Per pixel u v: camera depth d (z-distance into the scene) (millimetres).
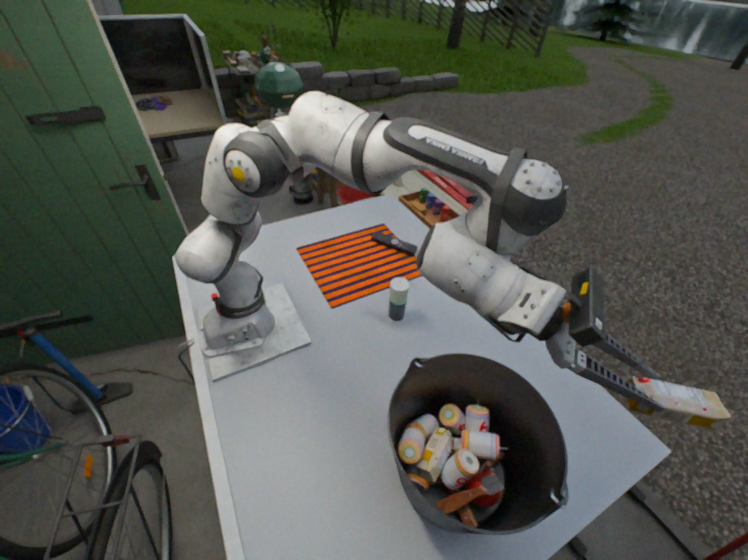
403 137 452
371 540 697
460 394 836
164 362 1901
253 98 4462
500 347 1054
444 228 476
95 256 1530
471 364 777
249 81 4514
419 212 1676
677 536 1381
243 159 523
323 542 692
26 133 1168
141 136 1279
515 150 430
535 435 708
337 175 538
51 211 1353
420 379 775
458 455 708
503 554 687
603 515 1445
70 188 1320
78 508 1400
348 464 798
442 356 761
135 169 1346
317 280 1235
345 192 2678
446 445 742
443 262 458
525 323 408
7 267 1444
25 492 1434
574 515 740
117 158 1302
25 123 1150
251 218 762
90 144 1246
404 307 1081
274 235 1426
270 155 523
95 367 1865
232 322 954
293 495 749
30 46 1034
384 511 734
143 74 2967
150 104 2779
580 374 447
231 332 966
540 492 631
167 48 2935
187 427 1650
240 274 850
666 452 843
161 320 1887
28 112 1134
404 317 1128
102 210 1410
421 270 486
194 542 1333
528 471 709
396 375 971
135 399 1742
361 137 486
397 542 696
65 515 768
